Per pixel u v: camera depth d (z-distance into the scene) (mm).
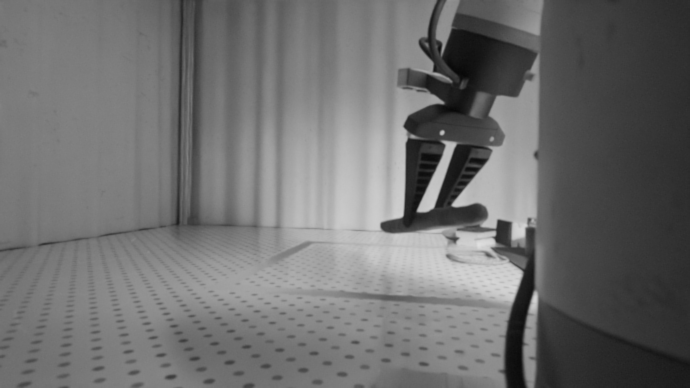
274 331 388
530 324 422
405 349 351
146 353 333
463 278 635
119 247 879
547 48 140
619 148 105
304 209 1367
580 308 117
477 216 417
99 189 1061
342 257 805
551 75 135
